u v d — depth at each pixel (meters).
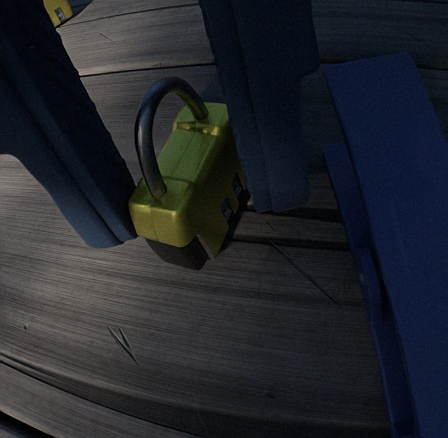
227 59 0.058
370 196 0.078
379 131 0.080
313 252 0.096
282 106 0.065
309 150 0.111
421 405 0.058
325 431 0.074
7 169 0.141
